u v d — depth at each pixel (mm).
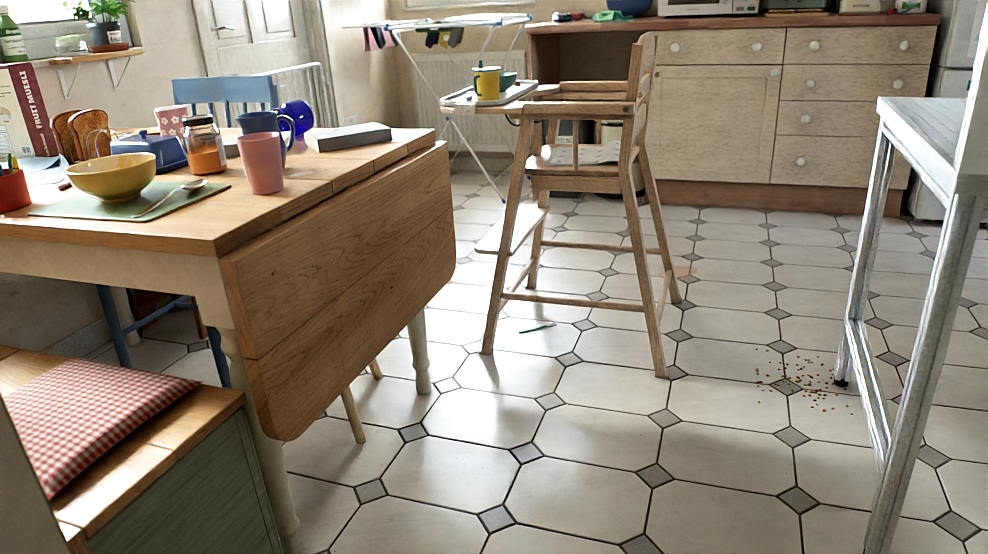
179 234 953
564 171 1815
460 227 3183
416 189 1469
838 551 1256
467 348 2087
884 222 2930
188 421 1004
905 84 2710
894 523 1164
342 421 1758
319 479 1548
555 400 1794
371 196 1282
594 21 3167
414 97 4039
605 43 3606
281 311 1042
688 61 2969
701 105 3034
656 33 2966
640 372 1900
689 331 2107
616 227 3059
